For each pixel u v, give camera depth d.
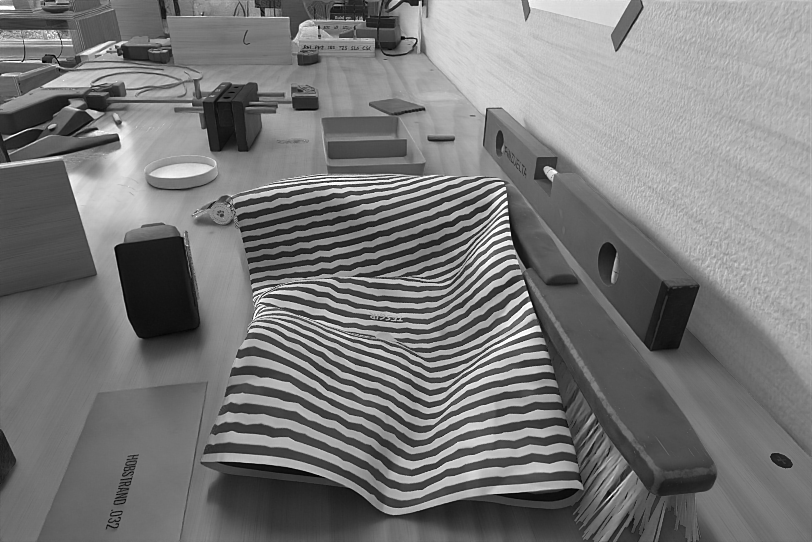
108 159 0.679
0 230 0.396
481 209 0.416
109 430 0.304
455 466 0.269
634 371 0.265
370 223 0.421
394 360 0.329
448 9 1.128
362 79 1.117
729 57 0.352
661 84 0.425
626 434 0.234
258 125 0.780
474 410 0.290
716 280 0.374
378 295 0.389
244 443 0.251
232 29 1.183
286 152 0.717
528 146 0.591
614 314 0.414
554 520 0.263
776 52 0.315
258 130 0.780
